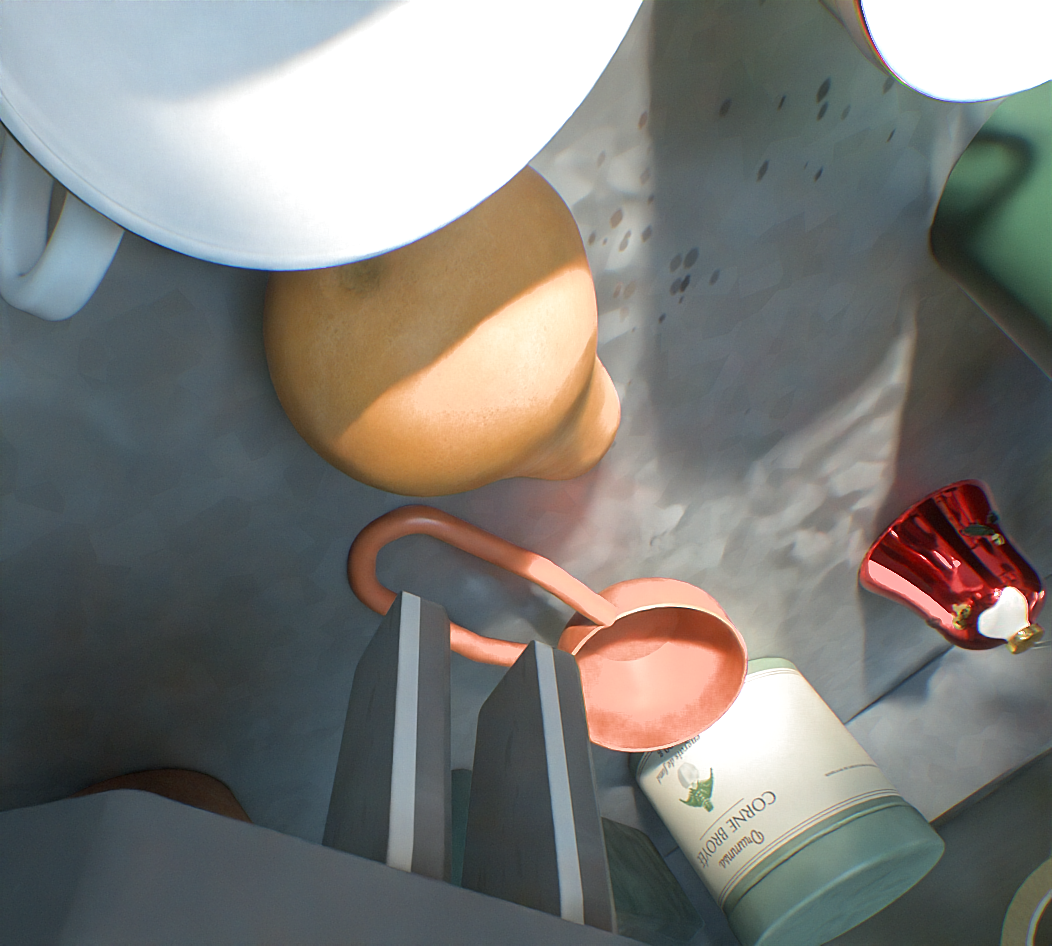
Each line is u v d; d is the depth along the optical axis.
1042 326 0.272
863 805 0.420
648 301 0.277
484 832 0.158
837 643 0.488
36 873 0.095
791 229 0.278
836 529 0.408
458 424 0.191
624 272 0.266
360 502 0.290
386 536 0.296
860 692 0.546
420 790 0.130
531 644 0.165
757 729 0.442
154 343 0.227
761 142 0.253
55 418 0.231
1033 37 0.172
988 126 0.276
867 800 0.422
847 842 0.409
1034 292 0.270
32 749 0.312
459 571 0.331
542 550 0.341
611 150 0.237
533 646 0.164
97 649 0.291
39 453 0.236
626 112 0.232
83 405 0.232
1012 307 0.280
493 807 0.158
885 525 0.421
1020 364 0.373
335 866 0.102
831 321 0.313
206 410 0.246
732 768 0.440
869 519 0.413
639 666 0.388
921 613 0.428
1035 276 0.268
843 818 0.415
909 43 0.169
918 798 0.538
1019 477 0.437
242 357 0.239
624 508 0.341
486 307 0.181
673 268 0.272
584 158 0.236
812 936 0.460
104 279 0.212
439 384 0.187
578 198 0.244
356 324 0.186
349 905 0.100
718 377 0.311
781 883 0.416
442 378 0.186
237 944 0.093
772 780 0.430
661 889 0.512
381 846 0.124
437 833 0.125
